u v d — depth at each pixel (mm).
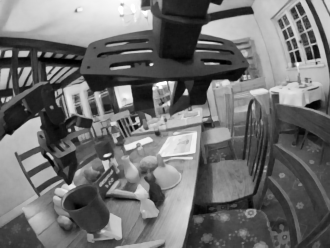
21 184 927
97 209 209
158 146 832
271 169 344
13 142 1035
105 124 5256
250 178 595
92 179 489
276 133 329
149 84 108
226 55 106
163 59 93
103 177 427
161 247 182
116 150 939
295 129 1259
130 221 279
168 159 606
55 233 183
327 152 584
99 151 622
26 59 1923
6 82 2119
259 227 279
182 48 88
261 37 2516
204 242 324
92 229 181
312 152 781
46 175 1433
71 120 252
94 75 83
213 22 2849
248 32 2612
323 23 504
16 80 1240
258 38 2554
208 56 101
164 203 338
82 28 2062
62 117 210
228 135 1282
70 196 233
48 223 216
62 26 1679
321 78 934
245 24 2585
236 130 2324
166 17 62
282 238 280
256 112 592
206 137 1424
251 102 648
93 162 780
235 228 336
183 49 89
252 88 2479
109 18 2120
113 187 443
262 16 2071
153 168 529
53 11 1204
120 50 96
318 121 141
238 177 651
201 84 120
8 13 545
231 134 1213
